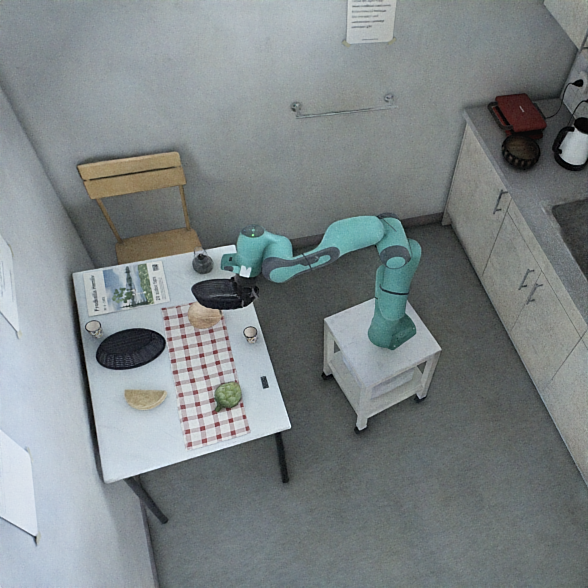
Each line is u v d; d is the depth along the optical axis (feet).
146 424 6.807
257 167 9.473
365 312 8.871
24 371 5.089
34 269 6.233
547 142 10.122
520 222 9.602
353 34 8.206
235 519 8.705
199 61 7.654
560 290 9.018
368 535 8.985
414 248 7.054
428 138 10.474
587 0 8.097
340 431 9.753
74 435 6.041
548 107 10.652
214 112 8.351
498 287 10.916
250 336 7.652
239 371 7.387
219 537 8.533
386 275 7.413
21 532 4.145
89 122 7.739
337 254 6.482
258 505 8.875
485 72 9.742
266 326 10.478
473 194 10.900
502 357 11.194
